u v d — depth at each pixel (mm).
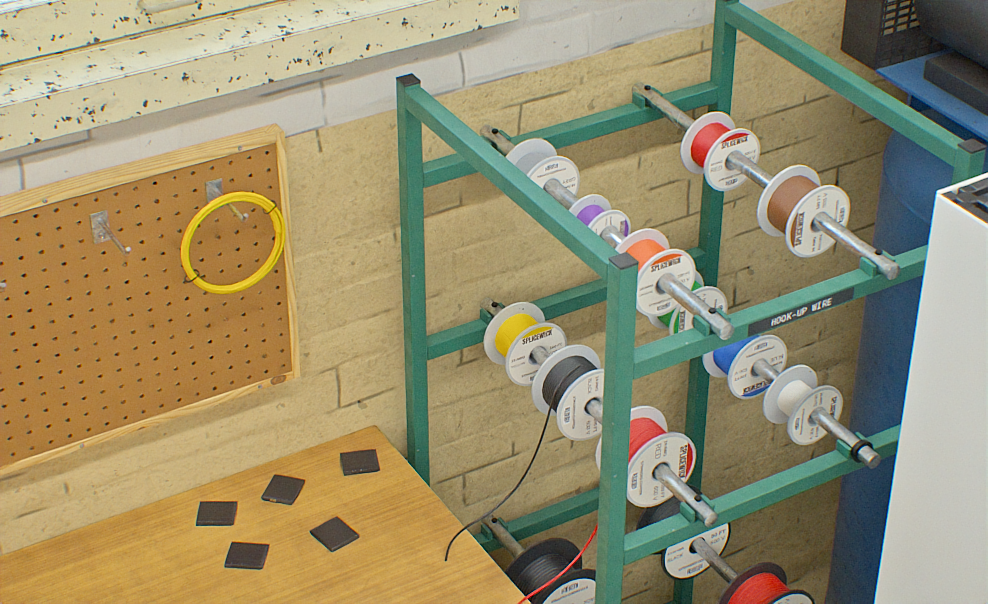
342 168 2505
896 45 2755
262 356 2552
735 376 2595
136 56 2268
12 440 2405
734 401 3166
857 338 3257
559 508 2991
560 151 2691
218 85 2301
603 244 2120
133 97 2248
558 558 2821
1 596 2450
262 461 2682
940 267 2023
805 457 3345
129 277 2378
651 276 2254
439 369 2775
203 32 2323
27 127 2194
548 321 2845
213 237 2415
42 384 2388
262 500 2612
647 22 2659
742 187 2924
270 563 2505
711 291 2697
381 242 2601
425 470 2779
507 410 2892
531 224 2730
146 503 2608
